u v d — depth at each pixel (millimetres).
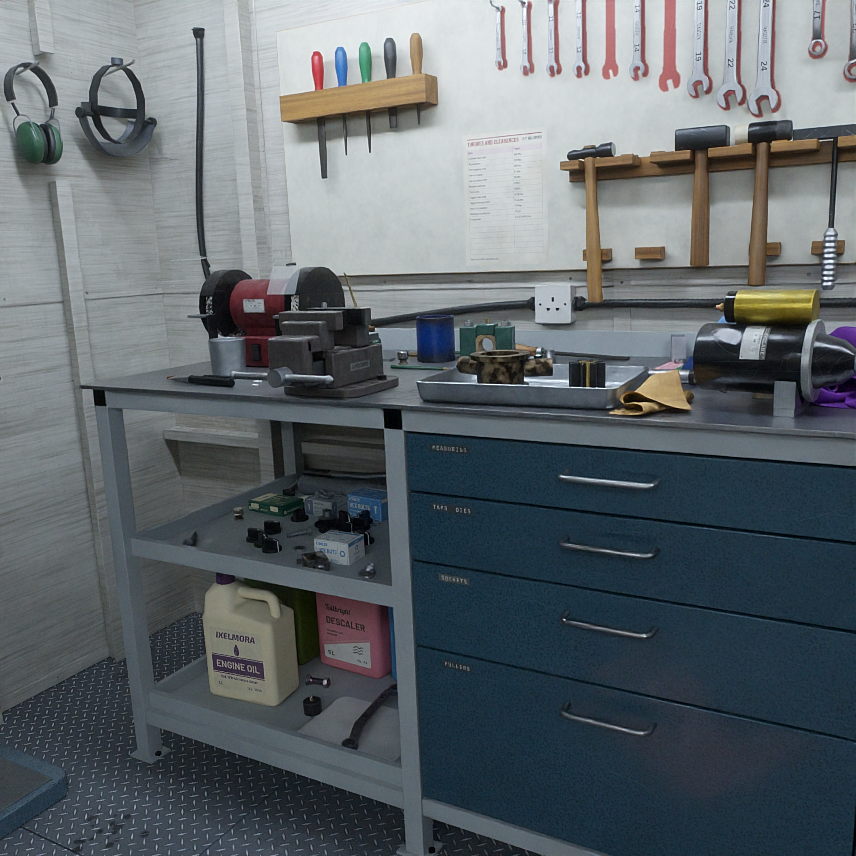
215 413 1643
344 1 2082
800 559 1161
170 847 1670
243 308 1938
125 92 2409
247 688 1935
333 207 2190
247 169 2237
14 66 2062
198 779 1887
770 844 1263
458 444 1390
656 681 1302
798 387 1176
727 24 1639
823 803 1212
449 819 1565
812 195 1646
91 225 2341
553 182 1893
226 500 2132
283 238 2315
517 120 1905
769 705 1222
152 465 2590
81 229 2314
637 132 1783
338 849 1646
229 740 1822
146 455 2567
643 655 1304
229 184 2370
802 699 1197
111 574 2412
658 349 1843
